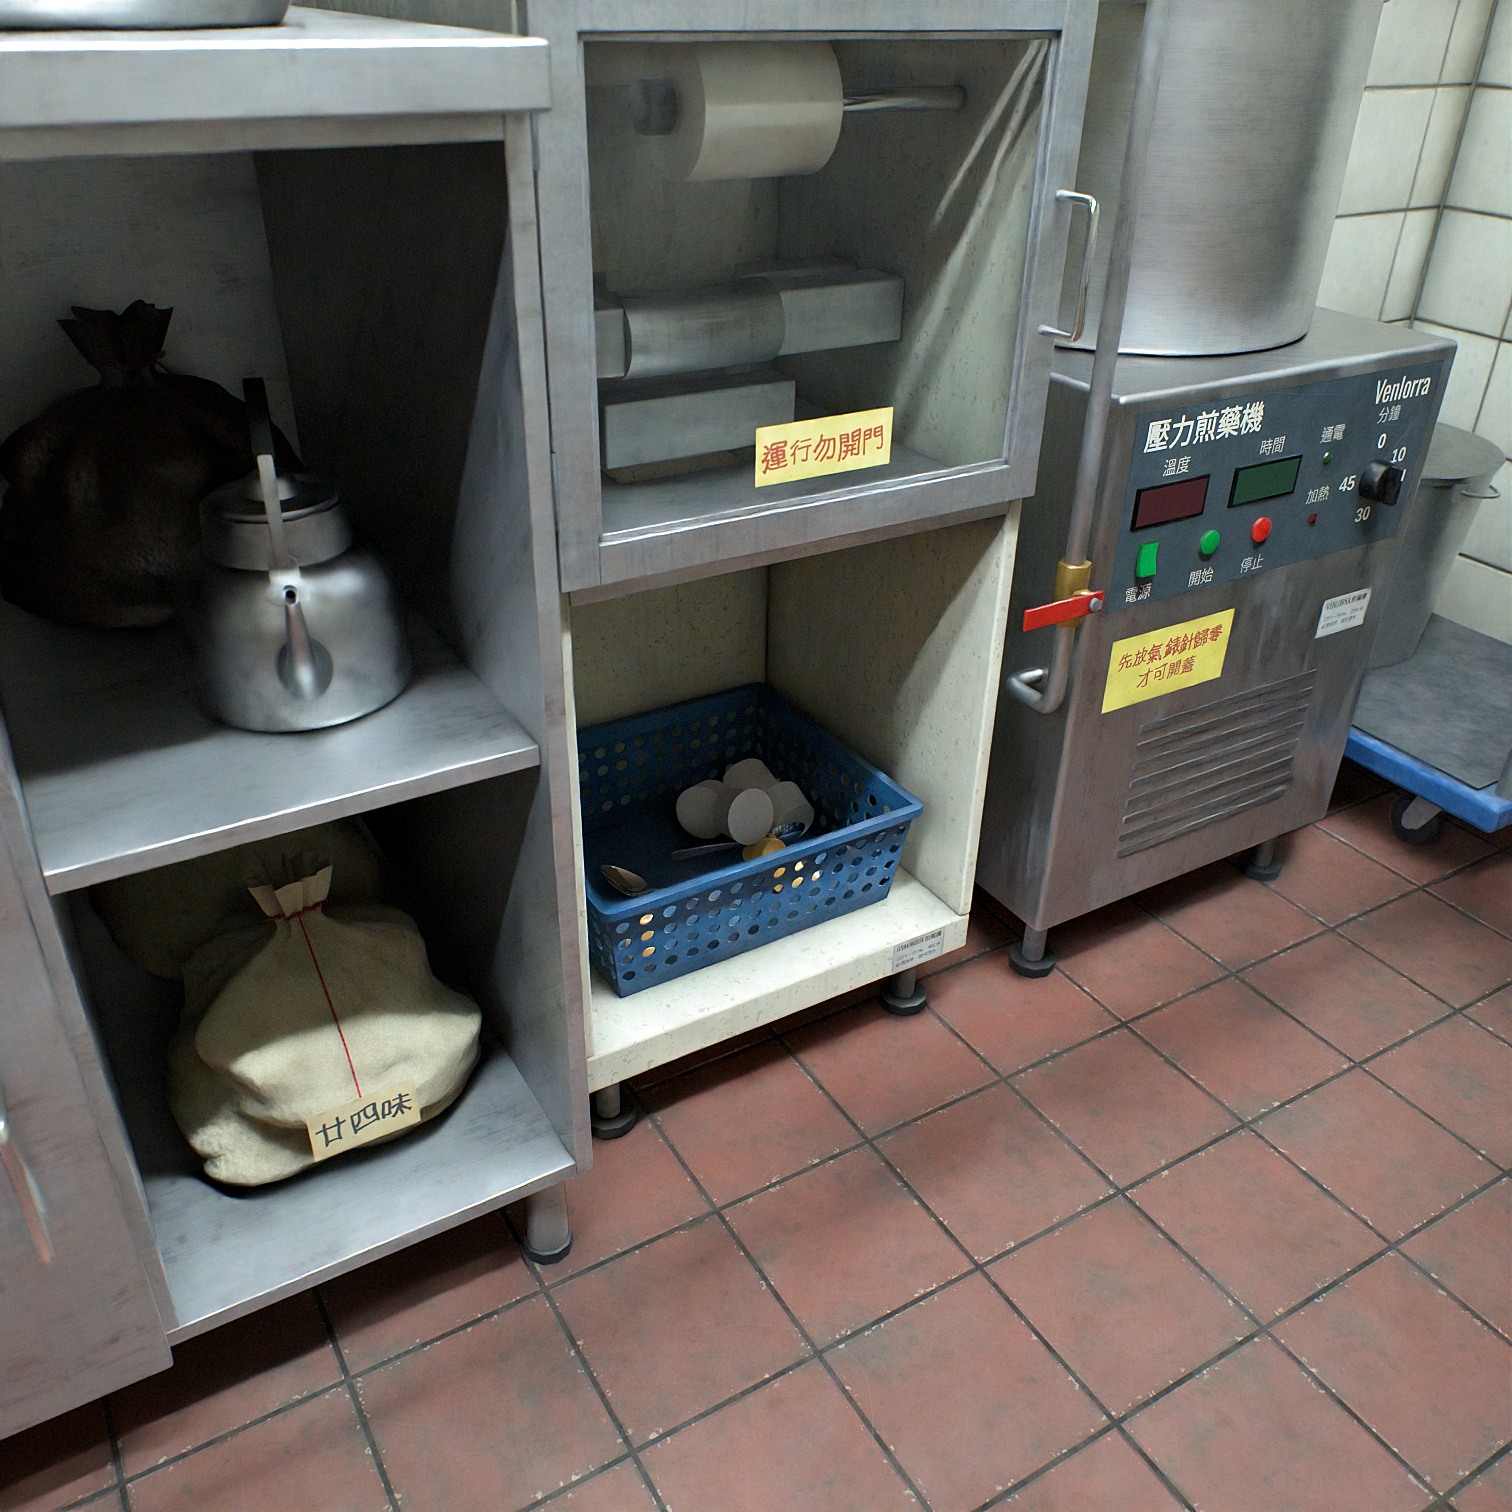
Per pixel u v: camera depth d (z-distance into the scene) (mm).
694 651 1390
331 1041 926
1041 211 916
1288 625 1277
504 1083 1061
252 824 744
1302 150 1074
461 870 1073
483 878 1019
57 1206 757
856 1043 1274
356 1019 939
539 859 882
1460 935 1436
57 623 954
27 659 905
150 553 894
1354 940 1425
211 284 1103
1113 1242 1080
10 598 926
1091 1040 1284
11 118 513
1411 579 1622
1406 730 1561
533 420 712
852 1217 1096
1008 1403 957
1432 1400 966
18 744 808
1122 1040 1285
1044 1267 1058
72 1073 724
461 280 738
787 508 919
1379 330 1243
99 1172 761
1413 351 1188
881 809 1254
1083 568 1058
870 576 1235
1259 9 1005
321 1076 921
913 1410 951
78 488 885
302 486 820
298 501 799
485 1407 946
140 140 564
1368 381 1172
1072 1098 1217
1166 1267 1060
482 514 807
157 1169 980
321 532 798
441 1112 1033
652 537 872
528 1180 978
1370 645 1368
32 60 509
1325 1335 1010
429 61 580
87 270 1053
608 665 1342
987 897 1478
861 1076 1236
